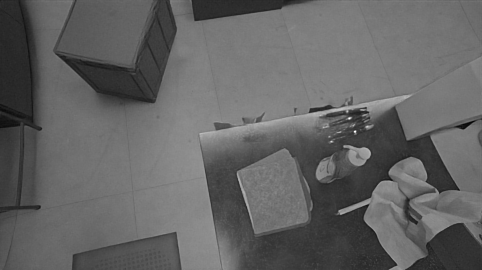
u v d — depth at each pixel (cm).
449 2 196.3
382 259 61.0
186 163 156.6
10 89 143.0
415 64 182.5
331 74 177.9
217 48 180.4
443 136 167.7
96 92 167.6
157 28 150.2
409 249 61.6
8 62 147.6
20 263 139.3
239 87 172.5
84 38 129.8
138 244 142.4
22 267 138.8
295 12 191.7
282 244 61.2
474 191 158.5
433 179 67.0
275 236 61.6
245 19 188.2
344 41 186.0
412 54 184.7
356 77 177.9
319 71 178.2
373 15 193.4
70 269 138.4
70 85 168.3
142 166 155.1
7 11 161.0
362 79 177.7
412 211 57.0
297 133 69.2
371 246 61.8
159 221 146.6
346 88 175.2
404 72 180.4
